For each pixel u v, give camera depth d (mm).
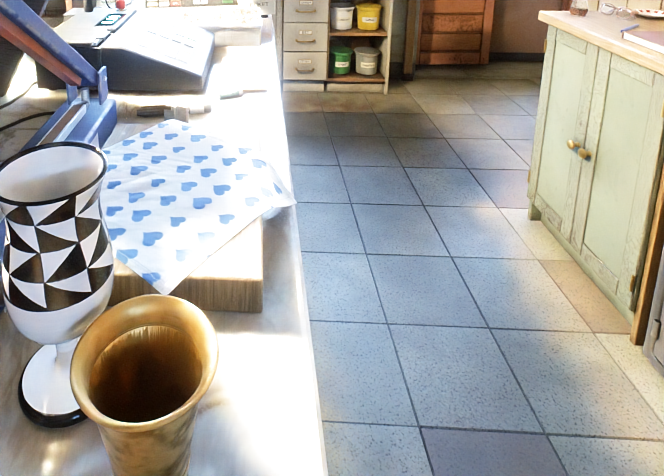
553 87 1789
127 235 516
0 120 876
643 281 1392
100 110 778
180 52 1035
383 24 3241
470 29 3624
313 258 1787
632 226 1406
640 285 1402
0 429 367
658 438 1187
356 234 1909
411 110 2985
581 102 1627
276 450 351
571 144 1633
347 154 2493
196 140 713
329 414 1252
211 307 467
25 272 341
